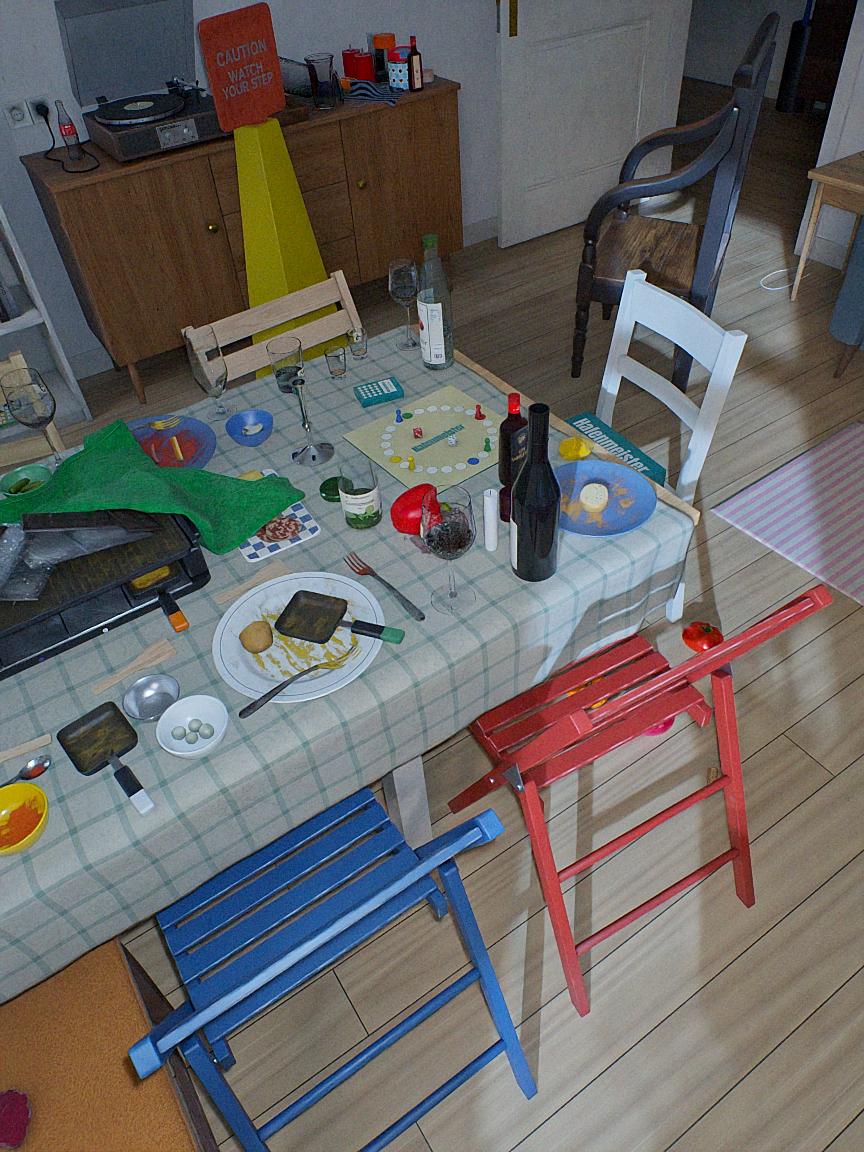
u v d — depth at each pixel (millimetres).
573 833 1756
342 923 841
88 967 1168
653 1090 1402
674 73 3973
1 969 998
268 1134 1138
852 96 3244
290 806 1150
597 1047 1456
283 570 1321
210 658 1198
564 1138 1362
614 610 1357
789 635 2111
